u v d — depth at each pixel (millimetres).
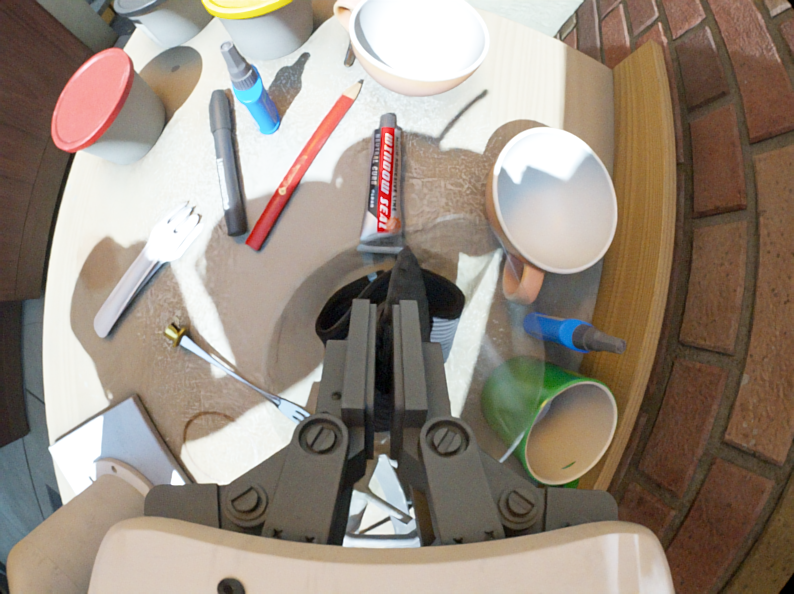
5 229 621
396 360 84
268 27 212
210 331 268
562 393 271
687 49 194
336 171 272
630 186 262
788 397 93
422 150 278
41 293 916
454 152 280
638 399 216
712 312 181
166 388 265
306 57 266
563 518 58
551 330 239
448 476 61
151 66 252
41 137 676
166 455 255
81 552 128
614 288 269
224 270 267
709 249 192
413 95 245
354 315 95
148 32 214
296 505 55
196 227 261
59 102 165
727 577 76
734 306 159
